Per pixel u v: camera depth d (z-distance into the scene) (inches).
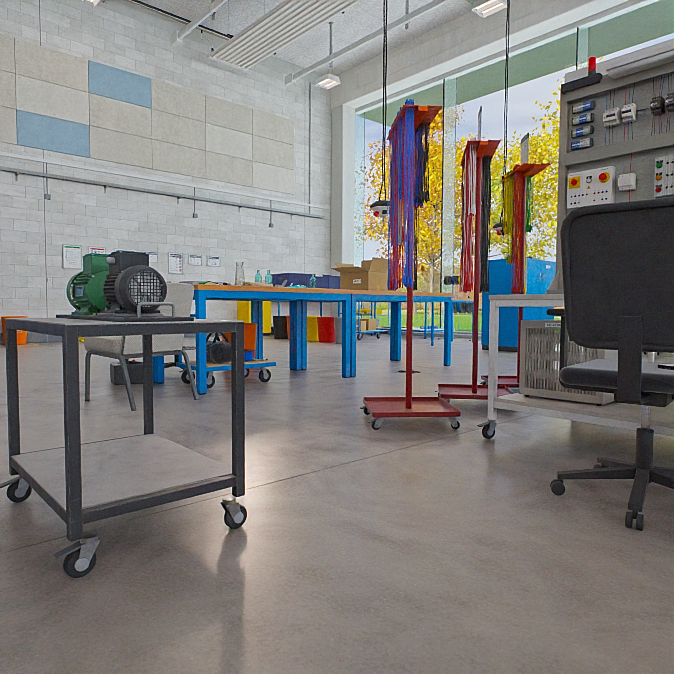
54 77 382.95
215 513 69.57
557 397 104.96
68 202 393.90
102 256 70.05
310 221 545.86
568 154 123.01
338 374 213.64
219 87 471.32
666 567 55.70
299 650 41.93
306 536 62.75
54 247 388.98
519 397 109.18
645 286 65.20
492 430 109.63
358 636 43.75
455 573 54.21
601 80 117.09
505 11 408.75
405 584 52.00
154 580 52.51
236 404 63.75
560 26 390.54
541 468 89.86
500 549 59.65
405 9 385.74
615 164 117.56
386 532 63.99
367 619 46.14
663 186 109.05
